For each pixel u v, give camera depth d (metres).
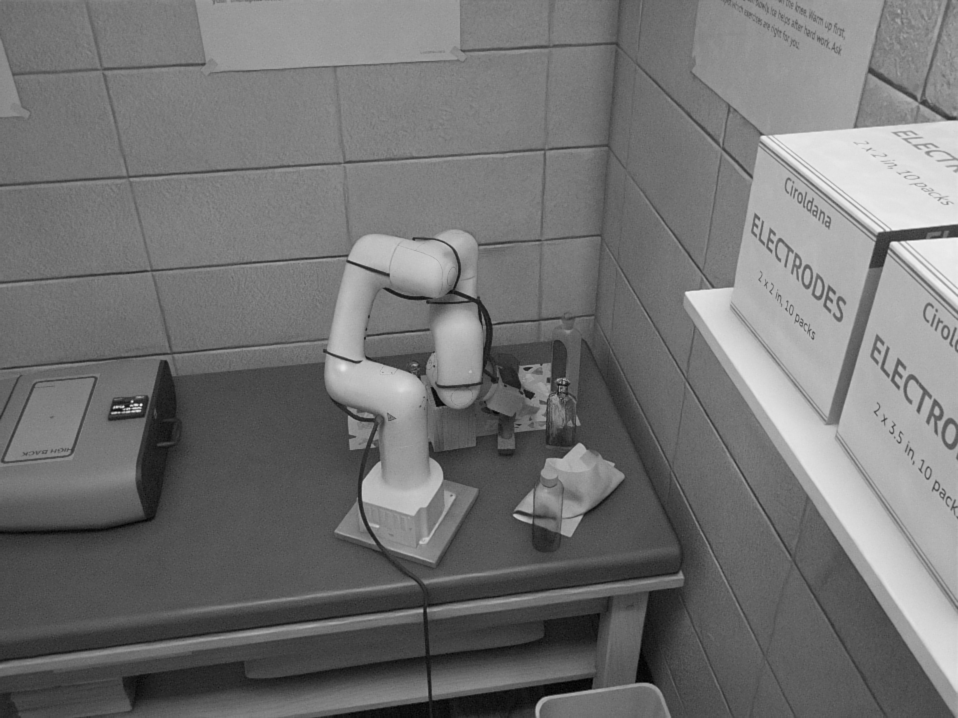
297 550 1.485
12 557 1.475
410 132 1.744
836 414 0.620
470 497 1.564
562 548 1.486
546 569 1.457
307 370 1.907
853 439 0.587
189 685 1.726
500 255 1.930
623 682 1.702
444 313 1.461
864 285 0.560
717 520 1.426
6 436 1.543
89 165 1.681
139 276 1.823
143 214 1.751
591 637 1.814
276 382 1.872
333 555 1.475
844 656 1.065
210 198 1.754
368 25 1.616
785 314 0.660
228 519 1.544
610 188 1.838
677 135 1.440
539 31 1.674
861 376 0.571
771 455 1.210
